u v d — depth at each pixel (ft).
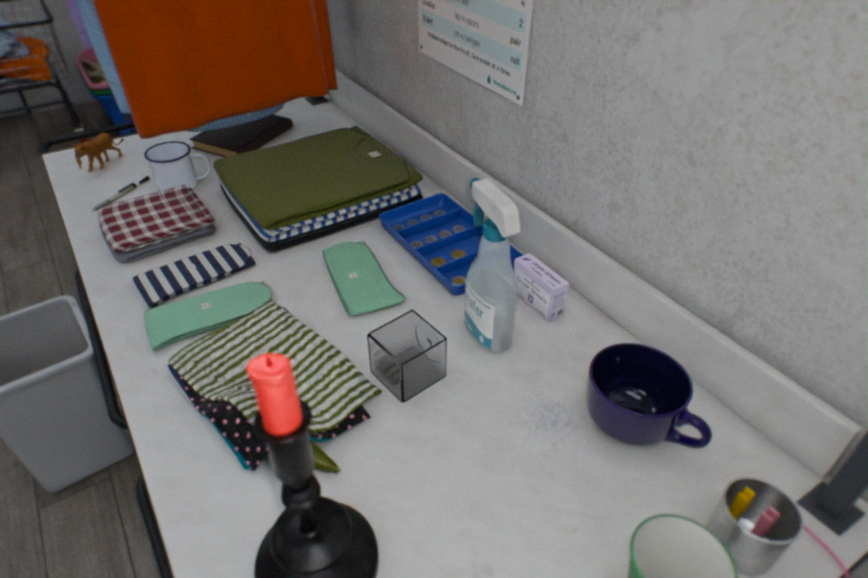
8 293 7.716
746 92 2.175
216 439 2.542
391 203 3.810
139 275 3.335
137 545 5.142
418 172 3.876
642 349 2.561
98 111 12.002
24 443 5.050
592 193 3.013
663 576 2.028
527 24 2.972
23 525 5.305
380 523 2.243
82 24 3.896
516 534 2.206
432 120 4.088
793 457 2.452
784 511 2.075
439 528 2.226
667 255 2.742
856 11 1.819
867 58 1.836
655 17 2.380
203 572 2.117
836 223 2.072
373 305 3.120
